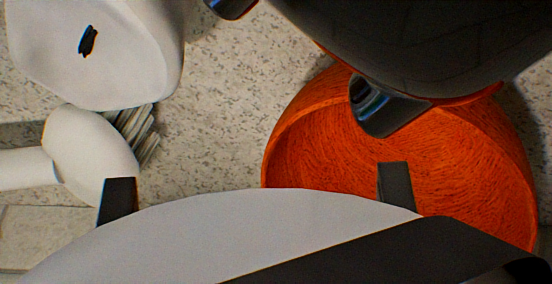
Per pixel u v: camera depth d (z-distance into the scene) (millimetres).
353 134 499
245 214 109
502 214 479
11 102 568
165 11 394
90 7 403
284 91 510
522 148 435
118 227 113
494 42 334
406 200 138
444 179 501
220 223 108
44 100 560
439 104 372
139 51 402
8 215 627
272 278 87
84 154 504
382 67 352
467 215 496
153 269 104
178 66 402
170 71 401
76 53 419
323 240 105
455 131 487
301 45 487
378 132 390
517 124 486
